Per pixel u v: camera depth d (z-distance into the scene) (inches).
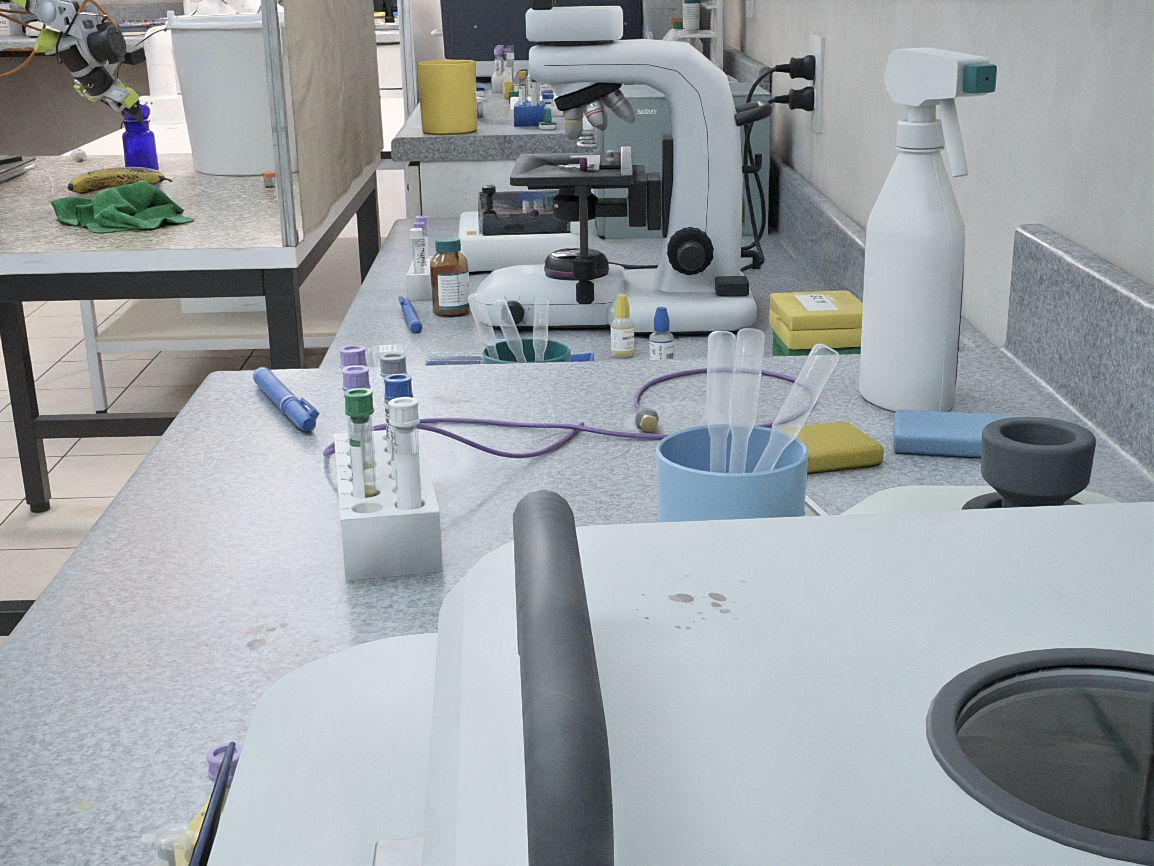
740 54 103.41
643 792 8.78
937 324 37.40
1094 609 11.03
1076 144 40.17
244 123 106.27
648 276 69.23
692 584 11.61
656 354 58.89
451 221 92.72
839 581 11.61
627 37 128.03
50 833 20.95
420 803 11.08
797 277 75.39
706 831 8.39
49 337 187.92
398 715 12.36
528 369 43.31
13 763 22.79
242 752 12.19
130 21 221.34
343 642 26.53
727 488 24.00
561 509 9.69
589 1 126.94
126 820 21.23
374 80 116.64
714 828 8.41
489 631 11.06
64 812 21.46
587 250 63.66
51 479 137.07
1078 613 10.97
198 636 26.88
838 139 72.55
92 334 151.98
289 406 38.74
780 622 10.93
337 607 27.94
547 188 63.94
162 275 82.72
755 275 76.04
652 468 34.96
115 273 82.65
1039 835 8.28
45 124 238.58
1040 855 8.10
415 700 12.60
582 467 35.12
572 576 8.68
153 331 154.13
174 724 23.84
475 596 11.71
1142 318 33.95
